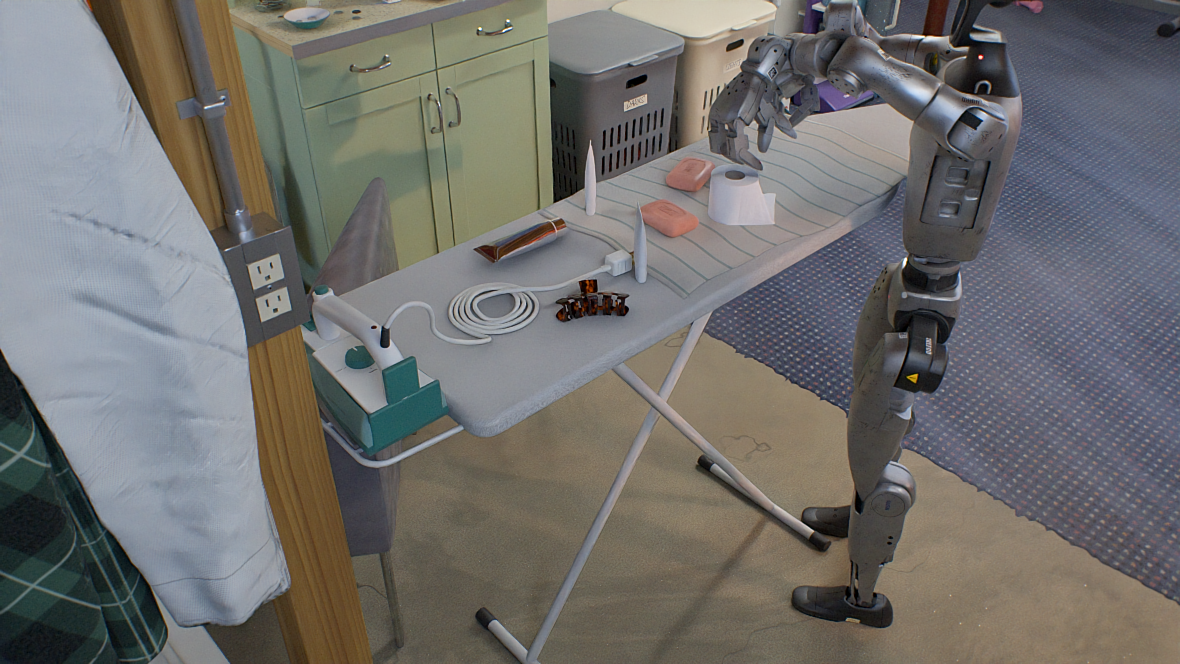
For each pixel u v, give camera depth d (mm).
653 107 3172
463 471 2414
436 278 1470
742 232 1576
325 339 1257
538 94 2881
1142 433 2518
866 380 1696
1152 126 4013
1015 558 2191
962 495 2346
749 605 2085
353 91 2456
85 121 641
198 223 727
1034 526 2267
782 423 2555
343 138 2504
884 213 3447
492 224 2993
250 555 877
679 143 3426
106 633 791
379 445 1169
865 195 1674
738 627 2040
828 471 2412
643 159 3264
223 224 971
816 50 1453
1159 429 2531
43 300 670
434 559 2189
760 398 2637
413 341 1342
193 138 913
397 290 1444
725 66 3330
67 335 693
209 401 775
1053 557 2193
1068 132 3974
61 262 669
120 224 677
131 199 676
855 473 1820
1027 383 2681
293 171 2592
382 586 2129
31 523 704
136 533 803
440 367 1295
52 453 733
